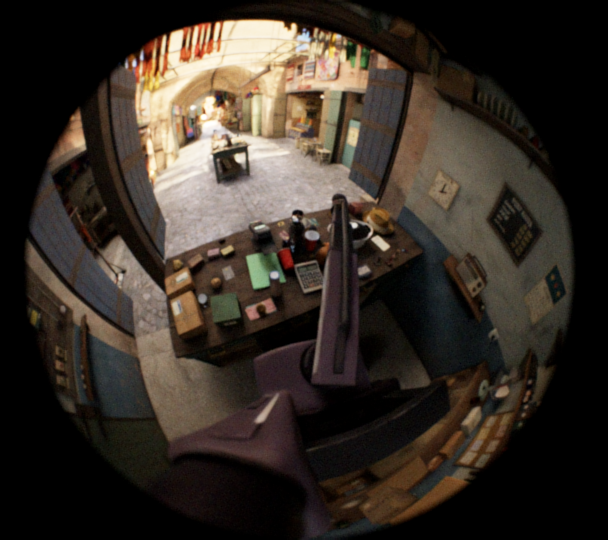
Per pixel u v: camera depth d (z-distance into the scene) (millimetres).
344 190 3259
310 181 3371
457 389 676
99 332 649
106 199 347
